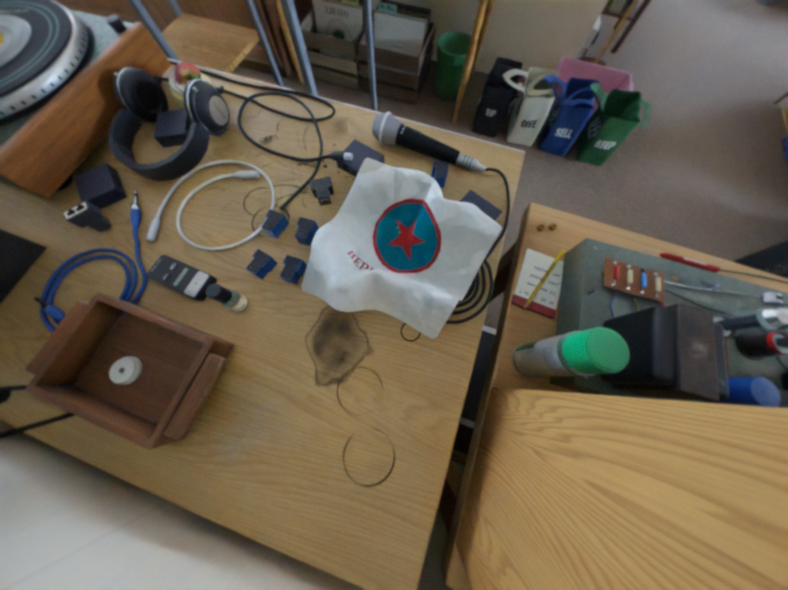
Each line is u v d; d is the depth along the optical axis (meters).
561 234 0.490
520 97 1.524
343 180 0.447
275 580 0.277
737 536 0.099
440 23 1.616
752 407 0.108
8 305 0.371
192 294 0.359
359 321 0.371
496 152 0.472
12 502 0.252
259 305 0.376
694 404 0.129
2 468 0.285
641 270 0.380
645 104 1.334
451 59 1.453
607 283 0.375
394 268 0.392
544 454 0.228
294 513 0.299
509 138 1.559
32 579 0.198
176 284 0.368
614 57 1.863
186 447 0.318
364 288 0.343
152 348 0.350
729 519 0.103
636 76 1.802
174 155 0.413
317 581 0.295
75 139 0.415
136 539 0.264
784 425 0.097
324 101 0.499
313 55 1.588
